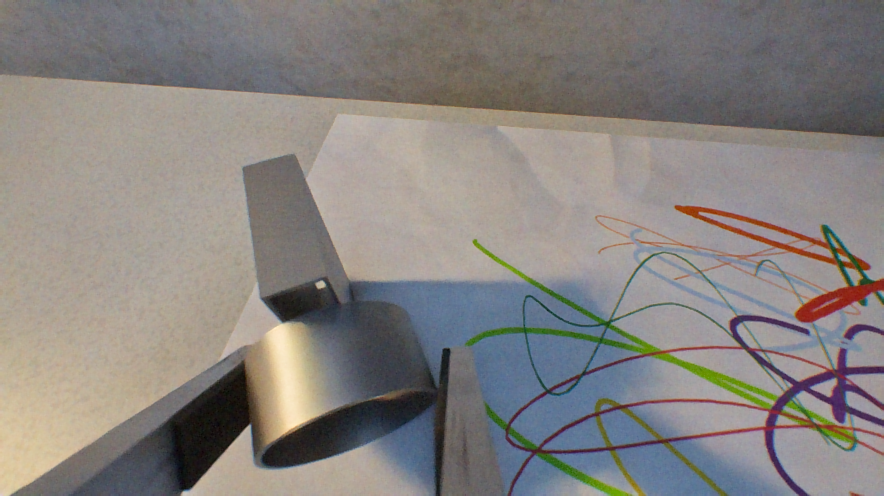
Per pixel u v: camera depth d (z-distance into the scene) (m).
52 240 0.153
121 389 0.118
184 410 0.070
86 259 0.147
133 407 0.115
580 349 0.121
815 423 0.107
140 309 0.134
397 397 0.100
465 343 0.124
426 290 0.135
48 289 0.140
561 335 0.124
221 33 0.207
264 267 0.071
